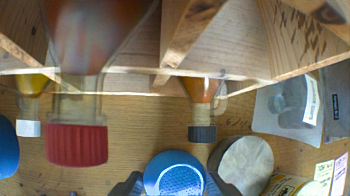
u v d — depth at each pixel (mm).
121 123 219
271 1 130
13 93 184
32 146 185
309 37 96
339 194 320
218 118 249
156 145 226
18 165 174
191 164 169
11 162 155
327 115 307
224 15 141
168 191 160
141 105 227
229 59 136
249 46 143
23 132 133
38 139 189
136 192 147
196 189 166
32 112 190
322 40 84
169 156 176
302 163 283
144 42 122
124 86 213
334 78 292
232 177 205
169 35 86
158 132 228
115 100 220
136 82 216
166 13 101
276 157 267
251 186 210
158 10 128
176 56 100
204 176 173
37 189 178
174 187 161
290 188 186
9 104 180
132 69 120
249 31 145
